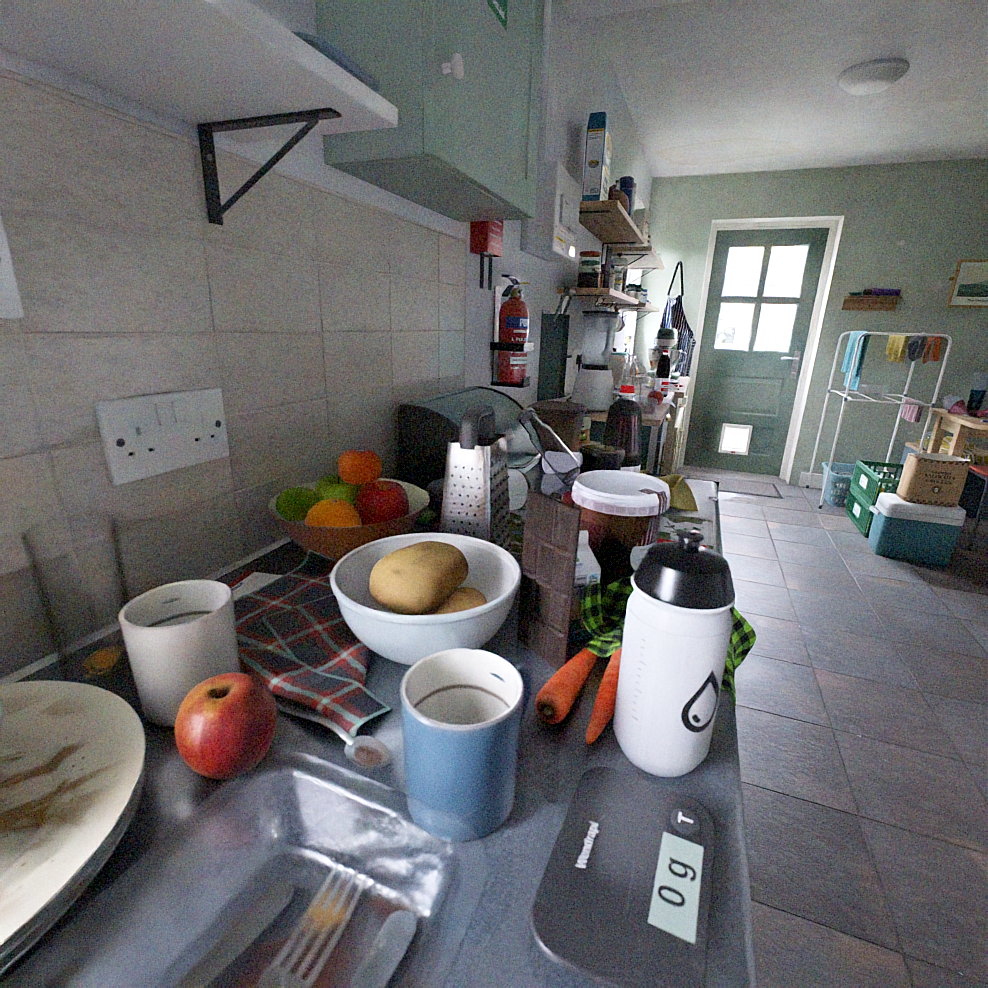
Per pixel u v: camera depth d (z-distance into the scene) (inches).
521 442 45.95
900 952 43.76
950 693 75.68
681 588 13.92
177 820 14.00
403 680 13.89
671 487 42.59
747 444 184.67
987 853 52.40
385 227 36.66
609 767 16.11
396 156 29.06
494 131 35.72
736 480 178.20
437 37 27.15
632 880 12.22
